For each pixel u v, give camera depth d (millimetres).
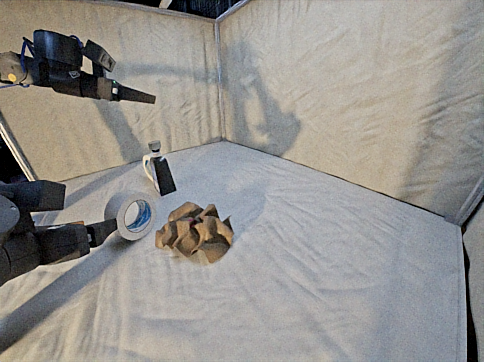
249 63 810
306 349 185
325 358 174
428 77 338
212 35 897
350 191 547
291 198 525
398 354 165
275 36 641
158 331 207
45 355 165
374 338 186
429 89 344
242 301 251
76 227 173
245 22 729
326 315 222
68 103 625
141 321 217
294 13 540
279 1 564
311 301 244
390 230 369
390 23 356
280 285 275
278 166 759
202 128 1100
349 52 462
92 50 241
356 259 308
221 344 195
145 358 176
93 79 284
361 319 210
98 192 588
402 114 413
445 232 341
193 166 791
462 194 347
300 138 731
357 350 177
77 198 549
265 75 756
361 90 475
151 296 254
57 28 513
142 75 772
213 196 549
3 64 217
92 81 283
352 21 420
